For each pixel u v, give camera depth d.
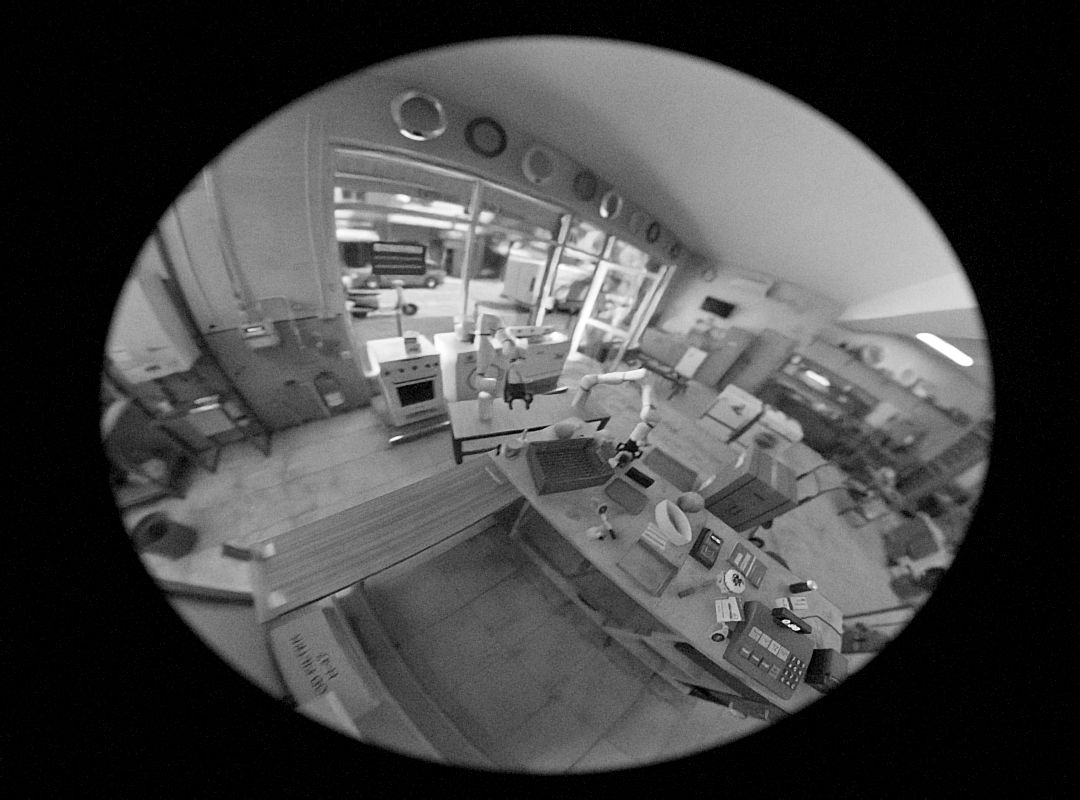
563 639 0.958
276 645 0.342
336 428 1.894
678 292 5.119
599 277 3.416
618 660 0.866
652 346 5.683
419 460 1.868
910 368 2.126
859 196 0.618
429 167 1.201
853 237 1.048
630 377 1.258
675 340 5.196
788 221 1.409
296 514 1.160
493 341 2.242
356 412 2.135
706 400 4.398
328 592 0.425
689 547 0.802
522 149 1.325
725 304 4.346
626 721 0.542
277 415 1.601
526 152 1.302
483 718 0.516
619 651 0.915
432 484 0.845
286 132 0.458
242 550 0.387
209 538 0.755
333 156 0.776
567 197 1.946
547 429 1.282
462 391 2.235
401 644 0.760
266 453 1.382
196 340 0.850
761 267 3.307
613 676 0.779
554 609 1.114
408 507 0.738
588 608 1.078
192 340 0.808
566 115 0.906
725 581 0.635
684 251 4.181
